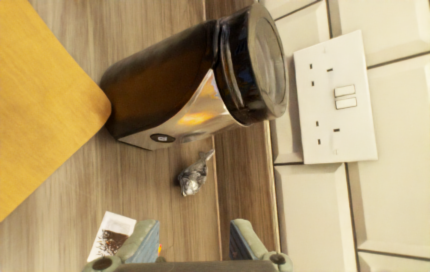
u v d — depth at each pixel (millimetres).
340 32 290
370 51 270
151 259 125
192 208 332
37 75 191
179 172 318
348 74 275
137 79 195
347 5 286
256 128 344
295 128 320
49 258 186
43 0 202
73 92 210
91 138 224
